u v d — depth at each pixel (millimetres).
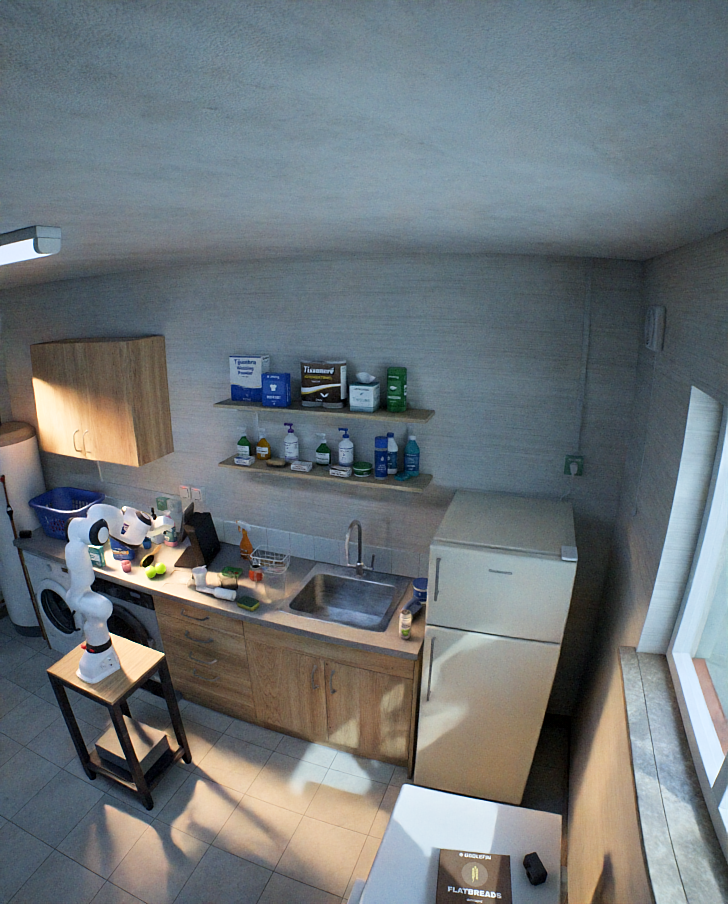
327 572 2757
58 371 2797
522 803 2189
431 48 341
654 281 1769
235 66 365
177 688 2777
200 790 2251
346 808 2201
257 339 2662
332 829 2079
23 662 3039
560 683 2612
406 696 2227
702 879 805
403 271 2328
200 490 3001
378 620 2660
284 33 315
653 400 1736
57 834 1922
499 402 2344
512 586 1857
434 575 1950
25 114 409
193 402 2901
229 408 2568
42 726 2523
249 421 2808
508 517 2150
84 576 1951
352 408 2411
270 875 1833
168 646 2686
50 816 1999
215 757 2478
